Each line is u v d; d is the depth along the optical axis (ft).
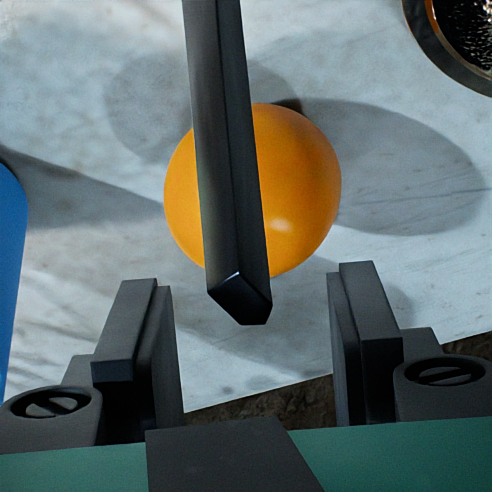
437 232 1.261
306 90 1.127
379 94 1.125
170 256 1.318
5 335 1.088
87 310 1.400
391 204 1.234
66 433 0.422
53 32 1.095
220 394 1.511
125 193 1.248
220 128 0.606
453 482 0.293
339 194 1.077
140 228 1.287
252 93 1.134
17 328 1.435
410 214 1.244
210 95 0.623
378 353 0.470
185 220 1.052
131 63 1.116
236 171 0.590
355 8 1.053
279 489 0.280
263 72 1.114
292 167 1.029
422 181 1.207
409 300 1.348
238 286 0.558
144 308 0.536
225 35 0.643
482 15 0.995
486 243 1.269
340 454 0.321
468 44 1.023
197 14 0.662
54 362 1.482
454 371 0.456
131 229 1.289
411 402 0.424
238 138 0.605
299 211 1.031
